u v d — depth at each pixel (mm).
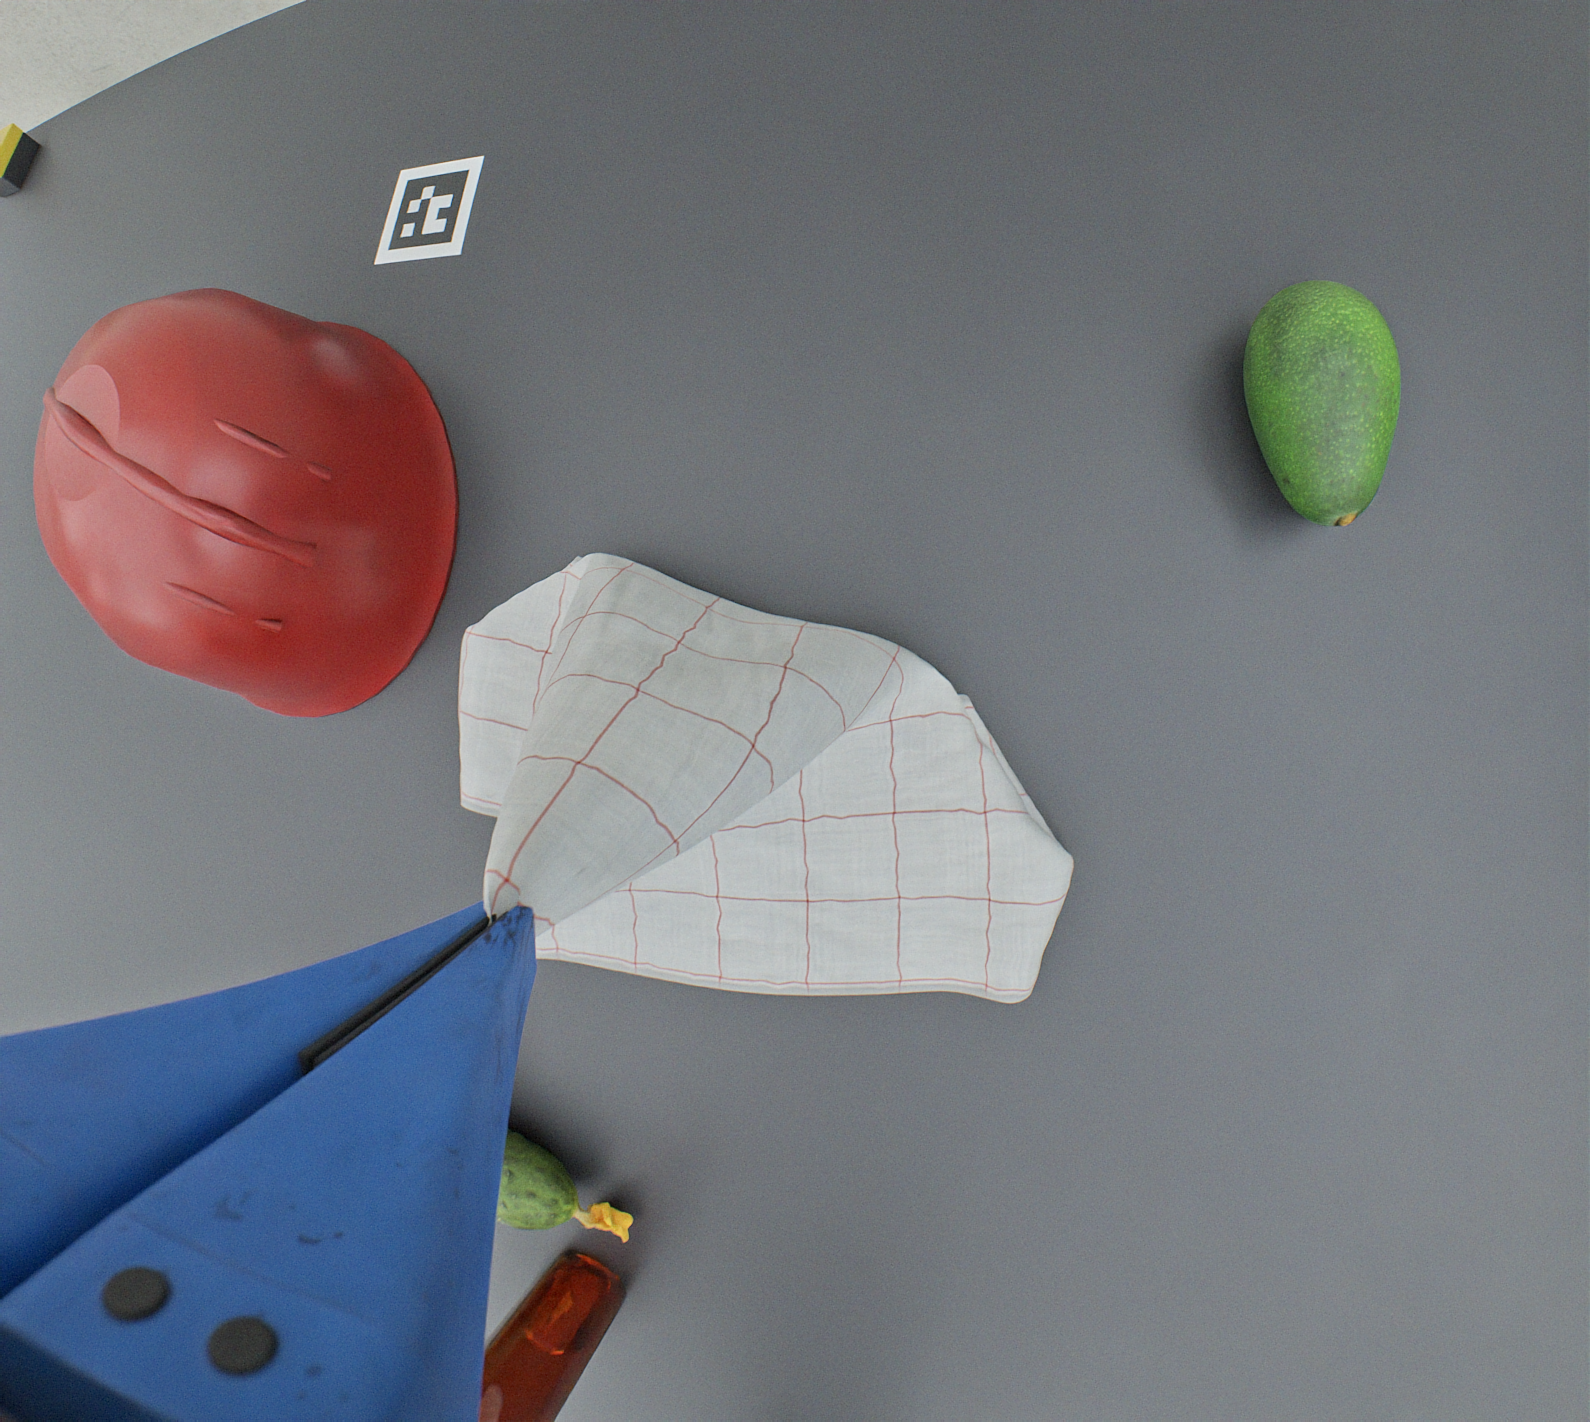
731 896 253
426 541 323
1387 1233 115
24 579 373
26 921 254
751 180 392
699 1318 154
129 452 221
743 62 428
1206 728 251
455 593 325
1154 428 305
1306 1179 145
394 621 304
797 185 386
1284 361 253
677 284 374
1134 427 307
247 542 234
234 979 244
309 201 454
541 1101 216
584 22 470
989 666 278
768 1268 168
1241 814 233
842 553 308
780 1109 209
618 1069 223
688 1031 229
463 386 371
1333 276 316
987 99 389
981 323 339
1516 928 170
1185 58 382
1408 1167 130
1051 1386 113
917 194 372
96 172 555
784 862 253
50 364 458
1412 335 296
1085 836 243
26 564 379
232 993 52
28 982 231
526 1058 227
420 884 267
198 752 304
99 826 287
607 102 434
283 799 290
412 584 312
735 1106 211
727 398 345
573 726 171
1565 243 293
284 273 431
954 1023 218
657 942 247
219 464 235
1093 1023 207
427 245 414
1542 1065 130
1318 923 203
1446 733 222
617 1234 180
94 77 725
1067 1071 199
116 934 254
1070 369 323
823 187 383
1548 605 229
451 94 466
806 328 352
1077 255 344
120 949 249
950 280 350
